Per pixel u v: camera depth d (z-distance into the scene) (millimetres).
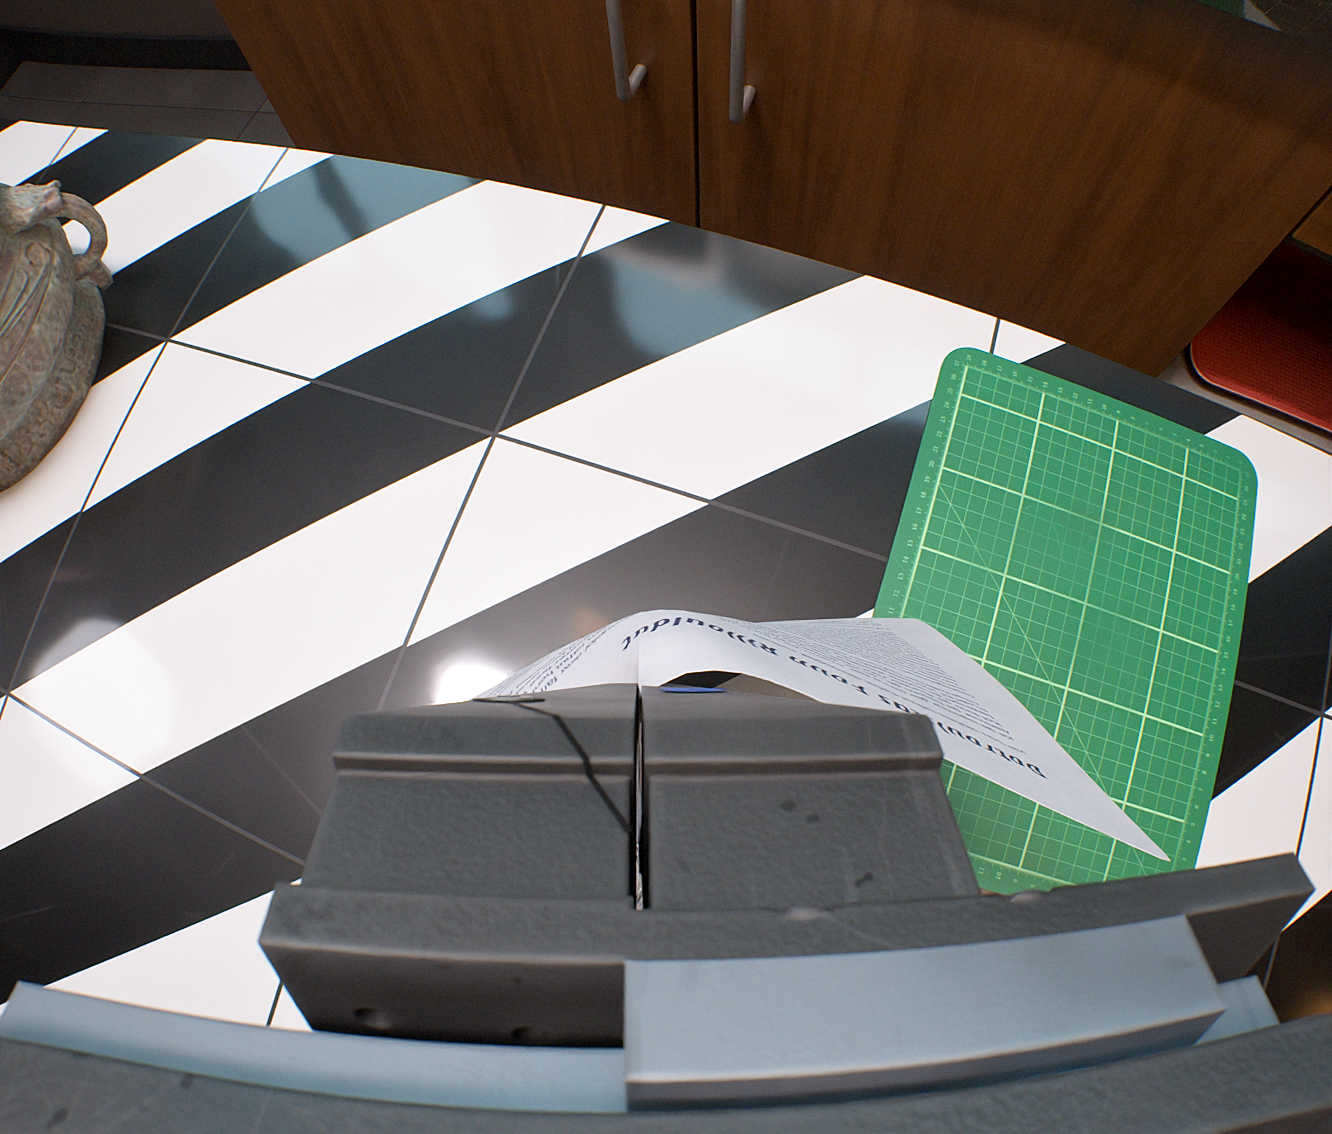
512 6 589
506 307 502
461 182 531
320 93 749
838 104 600
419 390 490
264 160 549
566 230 516
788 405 478
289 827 425
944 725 181
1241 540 446
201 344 507
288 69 719
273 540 468
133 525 475
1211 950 55
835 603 447
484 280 508
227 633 454
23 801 430
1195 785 411
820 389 480
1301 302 831
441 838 61
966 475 461
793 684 148
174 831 425
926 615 441
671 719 70
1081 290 700
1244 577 440
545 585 455
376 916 51
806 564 454
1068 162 568
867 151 639
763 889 59
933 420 470
